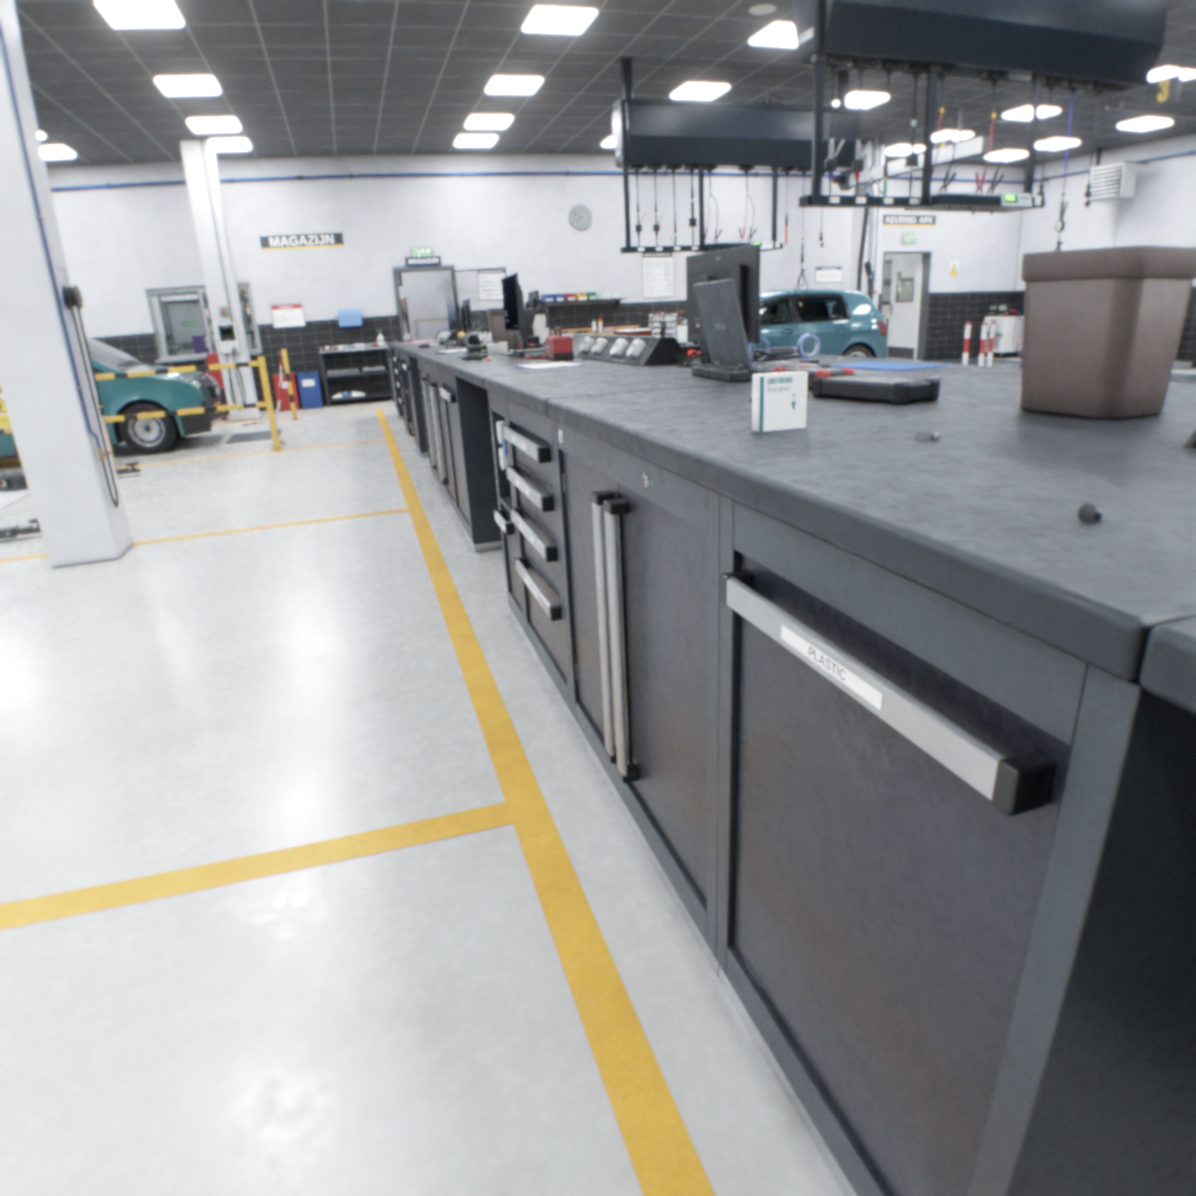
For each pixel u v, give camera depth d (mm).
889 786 847
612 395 2031
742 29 7376
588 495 1863
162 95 8175
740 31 7431
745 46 7884
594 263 13653
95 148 10096
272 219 11943
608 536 1608
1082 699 568
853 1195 1046
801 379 1314
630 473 1504
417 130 10729
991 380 2012
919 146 13346
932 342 16213
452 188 12575
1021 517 748
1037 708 613
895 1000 892
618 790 1969
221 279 10791
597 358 3648
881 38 4873
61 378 4131
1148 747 544
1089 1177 767
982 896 723
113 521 4522
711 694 1275
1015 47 5145
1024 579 594
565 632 2288
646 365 3083
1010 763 615
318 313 12593
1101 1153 756
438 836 1923
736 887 1325
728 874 1322
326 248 12312
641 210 13589
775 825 1141
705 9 6828
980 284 16116
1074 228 14723
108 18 5995
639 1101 1235
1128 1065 705
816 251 14801
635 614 1646
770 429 1328
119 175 11124
